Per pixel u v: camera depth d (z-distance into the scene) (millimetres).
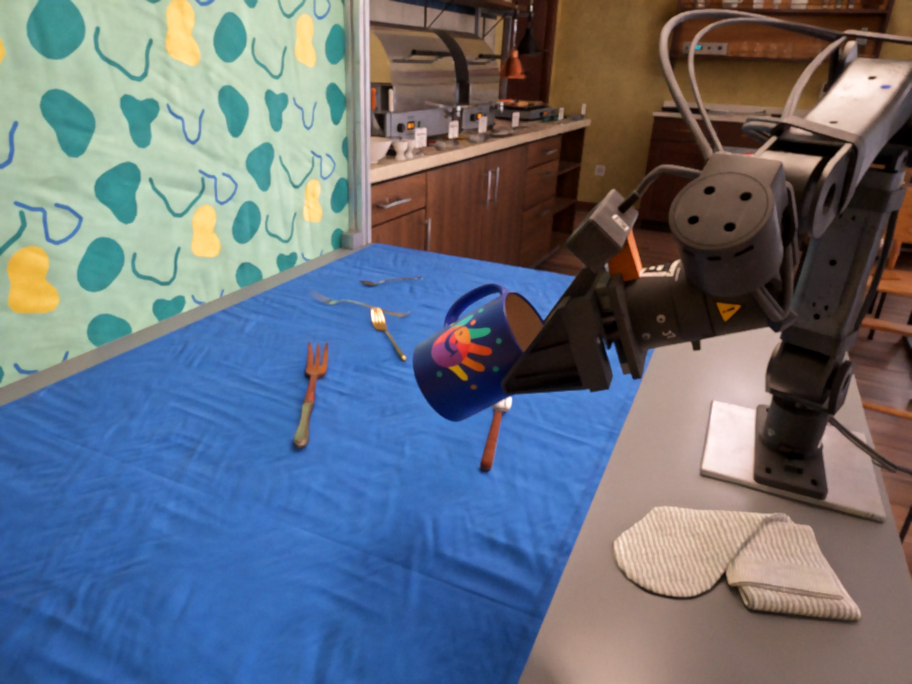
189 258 1138
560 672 502
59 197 898
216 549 608
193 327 1087
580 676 499
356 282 1335
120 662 493
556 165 3794
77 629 519
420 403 880
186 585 566
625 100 5307
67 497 669
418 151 2395
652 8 4990
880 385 2736
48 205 886
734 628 548
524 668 504
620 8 5087
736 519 651
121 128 963
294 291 1270
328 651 510
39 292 899
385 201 2141
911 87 537
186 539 619
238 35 1136
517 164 3198
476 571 596
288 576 580
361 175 1522
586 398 912
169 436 781
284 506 669
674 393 939
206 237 1164
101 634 515
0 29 786
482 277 1399
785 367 722
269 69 1224
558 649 521
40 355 920
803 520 684
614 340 501
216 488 692
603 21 5173
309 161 1393
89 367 940
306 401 849
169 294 1113
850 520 687
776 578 586
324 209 1479
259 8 1168
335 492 694
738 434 823
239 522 644
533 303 1262
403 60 2404
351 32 1411
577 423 848
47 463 721
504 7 3807
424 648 516
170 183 1067
